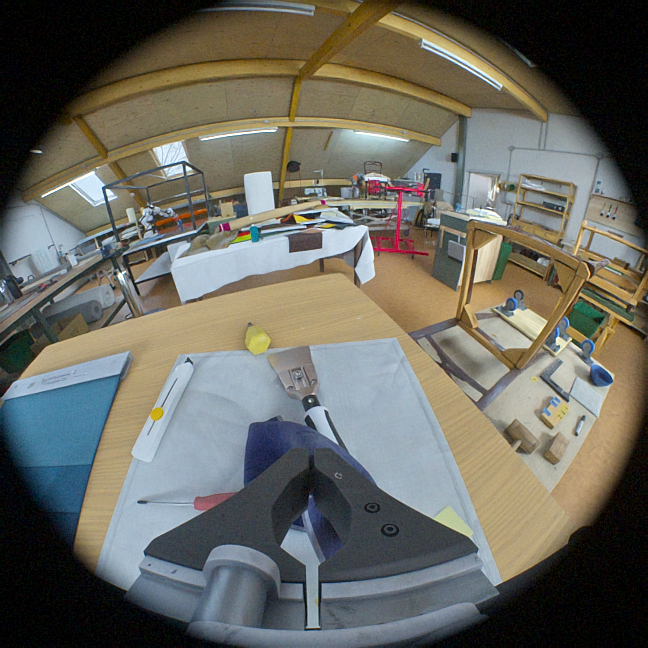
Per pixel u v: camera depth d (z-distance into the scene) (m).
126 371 0.286
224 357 0.319
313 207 2.063
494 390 0.523
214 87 2.134
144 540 0.109
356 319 0.388
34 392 0.208
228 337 0.361
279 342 0.346
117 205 3.778
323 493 0.081
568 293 0.366
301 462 0.091
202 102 2.333
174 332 0.379
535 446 0.386
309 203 2.098
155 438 0.190
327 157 4.781
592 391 0.496
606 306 0.980
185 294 1.471
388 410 0.236
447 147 4.107
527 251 3.221
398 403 0.242
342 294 0.466
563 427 0.435
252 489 0.067
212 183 4.633
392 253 3.555
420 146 4.559
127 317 2.266
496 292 2.382
